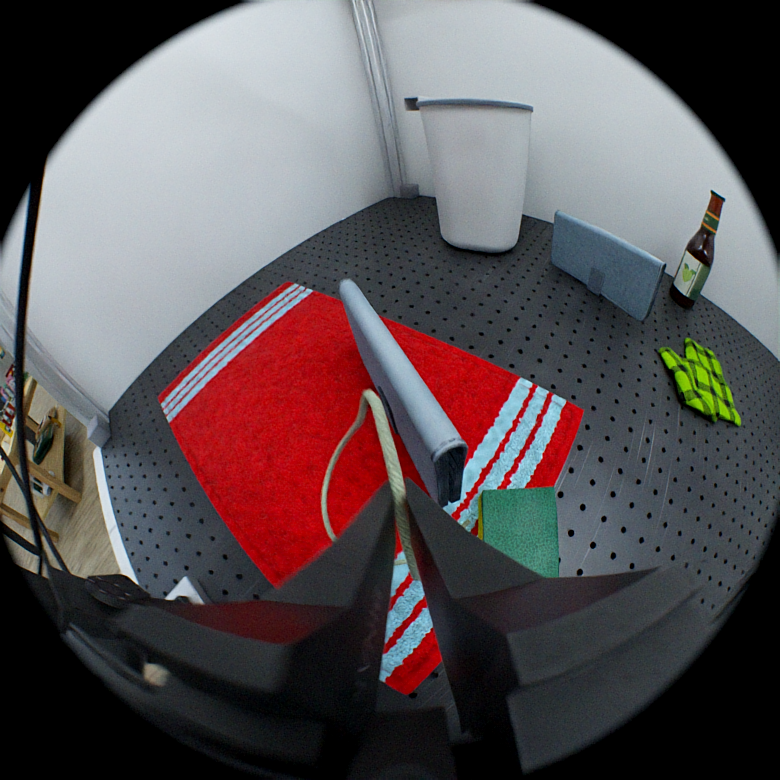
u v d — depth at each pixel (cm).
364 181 60.4
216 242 42.1
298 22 19.3
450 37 24.7
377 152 57.6
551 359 28.5
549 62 20.3
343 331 35.3
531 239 45.5
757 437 14.3
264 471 25.3
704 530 12.9
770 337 18.4
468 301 36.0
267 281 48.5
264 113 32.6
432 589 5.4
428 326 34.1
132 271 31.5
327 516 21.8
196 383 34.6
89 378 30.9
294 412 29.0
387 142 54.7
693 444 18.4
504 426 24.5
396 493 8.3
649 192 28.5
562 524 18.7
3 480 52.4
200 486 25.4
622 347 27.8
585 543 17.2
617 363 26.6
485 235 39.0
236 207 41.3
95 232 22.4
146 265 33.2
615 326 30.0
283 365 33.4
